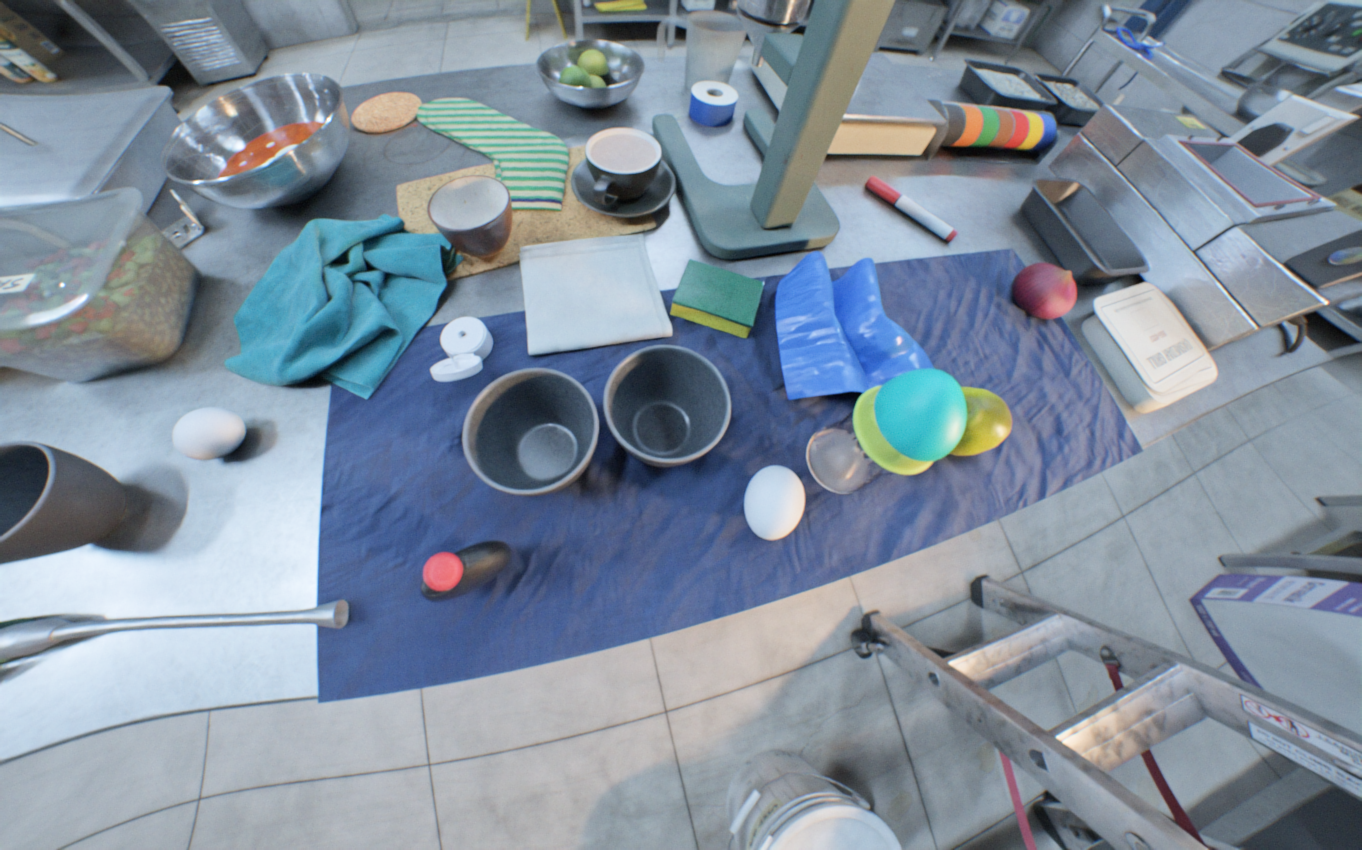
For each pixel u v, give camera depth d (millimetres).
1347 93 493
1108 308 424
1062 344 429
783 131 344
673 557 298
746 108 580
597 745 884
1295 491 1352
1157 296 449
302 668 239
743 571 297
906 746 915
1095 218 514
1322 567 972
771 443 345
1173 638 1054
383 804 771
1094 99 720
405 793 788
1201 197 400
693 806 836
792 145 339
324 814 742
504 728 881
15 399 293
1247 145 552
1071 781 460
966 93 701
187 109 1869
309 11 2090
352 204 433
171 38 1710
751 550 304
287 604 256
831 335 342
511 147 484
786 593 292
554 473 312
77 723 205
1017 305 448
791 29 341
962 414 217
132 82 1655
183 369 326
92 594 236
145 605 239
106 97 407
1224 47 2134
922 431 218
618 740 892
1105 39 1209
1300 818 789
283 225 412
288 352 309
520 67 588
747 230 429
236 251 391
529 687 928
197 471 288
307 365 312
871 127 503
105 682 215
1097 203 508
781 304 380
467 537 291
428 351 356
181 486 281
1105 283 492
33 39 1644
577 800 824
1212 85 1196
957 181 553
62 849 675
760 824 652
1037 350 420
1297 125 514
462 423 330
